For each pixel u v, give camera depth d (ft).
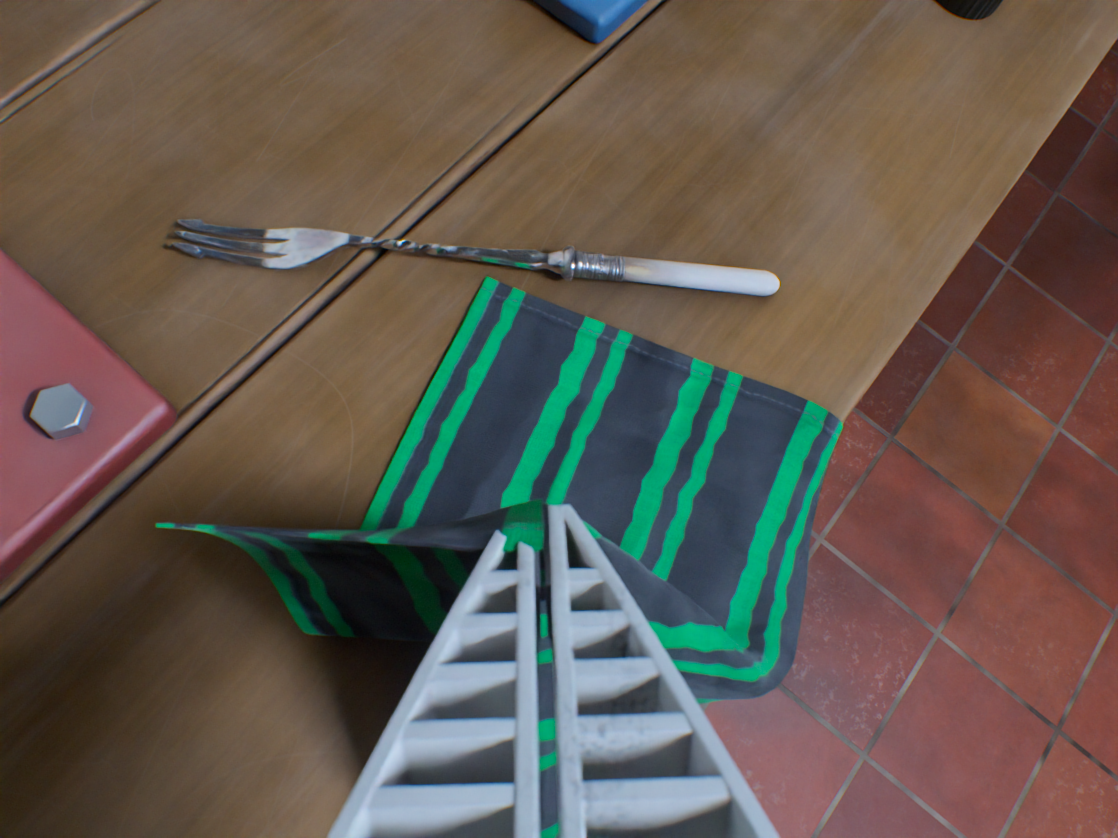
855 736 3.634
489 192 1.025
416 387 0.927
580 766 0.431
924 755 3.641
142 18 1.053
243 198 0.982
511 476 0.900
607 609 0.521
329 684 0.810
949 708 3.726
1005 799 3.616
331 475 0.881
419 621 0.755
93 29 1.039
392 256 0.979
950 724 3.702
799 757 3.575
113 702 0.781
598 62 1.120
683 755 0.428
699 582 0.885
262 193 0.987
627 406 0.945
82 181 0.964
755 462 0.938
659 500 0.911
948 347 4.383
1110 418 4.358
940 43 1.210
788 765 3.558
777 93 1.137
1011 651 3.853
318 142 1.021
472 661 0.498
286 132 1.020
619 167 1.062
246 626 0.819
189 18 1.062
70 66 1.016
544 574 0.556
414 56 1.084
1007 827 3.576
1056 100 1.201
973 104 1.176
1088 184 4.903
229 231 0.955
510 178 1.036
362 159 1.020
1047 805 3.629
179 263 0.943
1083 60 1.237
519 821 0.374
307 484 0.875
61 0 1.048
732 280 0.994
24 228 0.935
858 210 1.085
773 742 3.584
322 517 0.865
